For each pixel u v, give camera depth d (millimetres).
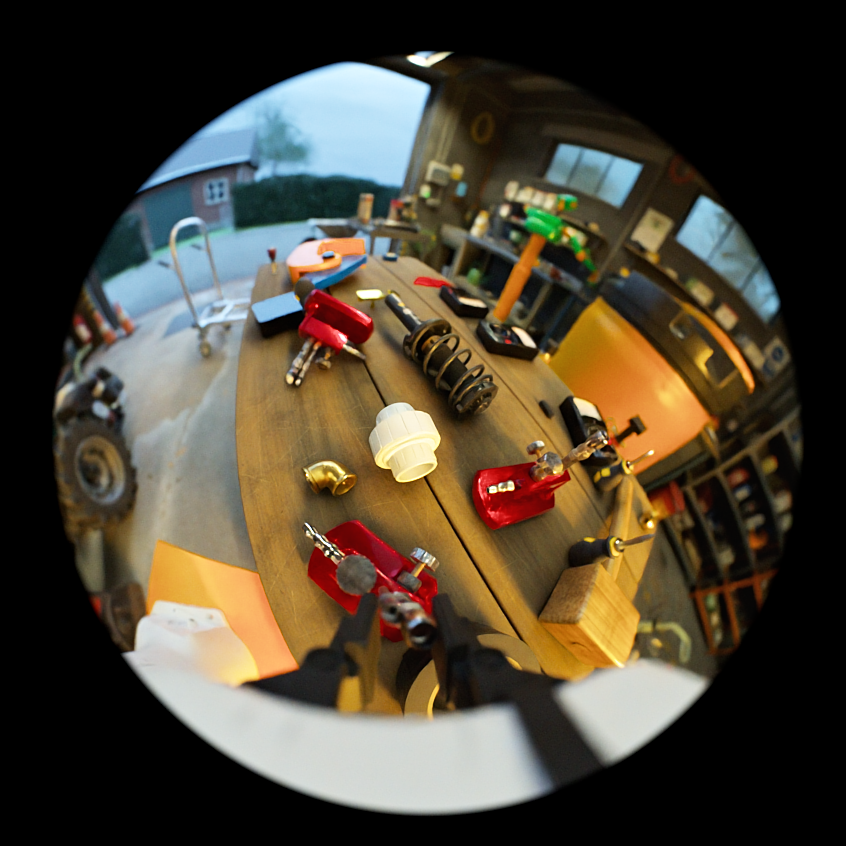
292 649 108
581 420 318
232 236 3633
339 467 187
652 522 251
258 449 195
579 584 158
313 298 234
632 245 1001
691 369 425
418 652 119
